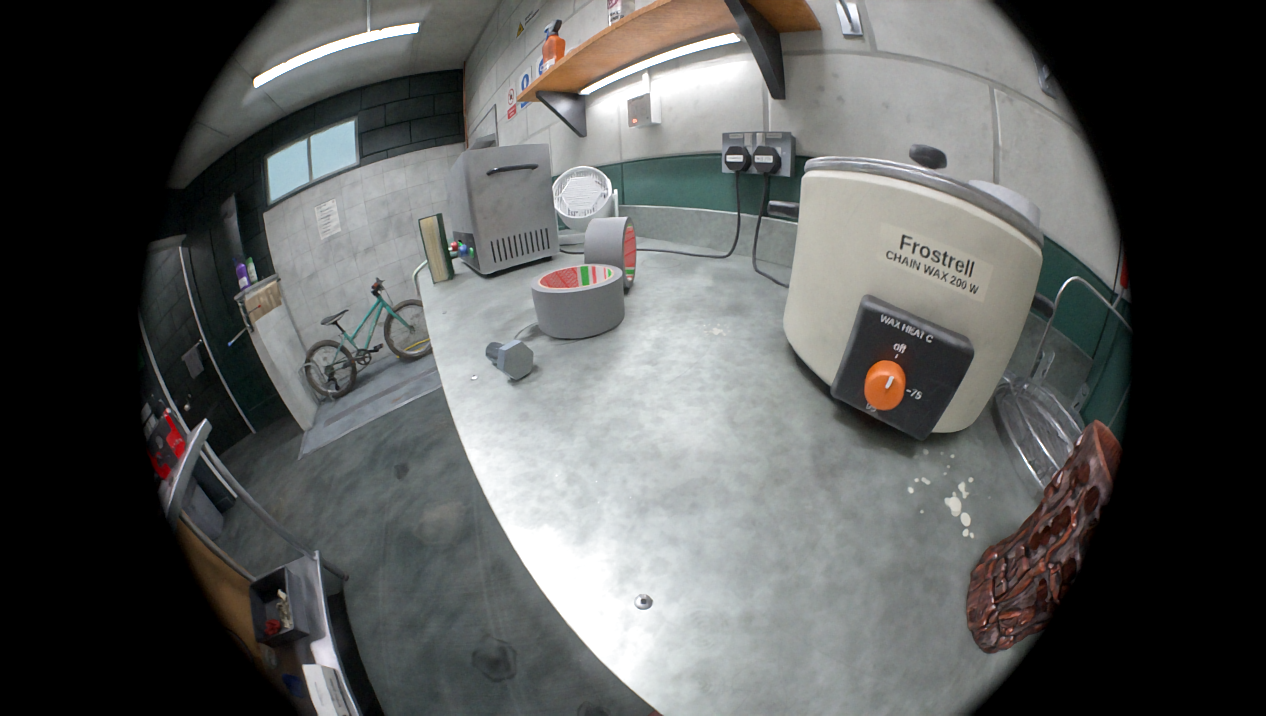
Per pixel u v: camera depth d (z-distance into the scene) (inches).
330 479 34.35
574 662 18.72
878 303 4.70
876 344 4.88
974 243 2.60
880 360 4.89
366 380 66.69
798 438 6.25
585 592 3.62
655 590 3.64
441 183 72.30
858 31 6.40
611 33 13.09
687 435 6.72
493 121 48.89
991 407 5.11
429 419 54.16
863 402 5.50
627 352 10.08
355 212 54.74
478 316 13.67
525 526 4.69
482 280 19.72
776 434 6.46
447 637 18.08
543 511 5.02
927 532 3.08
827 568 3.39
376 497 34.55
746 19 8.51
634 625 3.10
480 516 35.90
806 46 10.02
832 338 6.53
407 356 73.47
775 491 5.10
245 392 31.55
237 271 19.11
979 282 2.79
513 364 8.57
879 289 4.88
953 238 2.97
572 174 26.32
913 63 5.28
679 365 9.27
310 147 32.72
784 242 19.10
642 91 21.96
